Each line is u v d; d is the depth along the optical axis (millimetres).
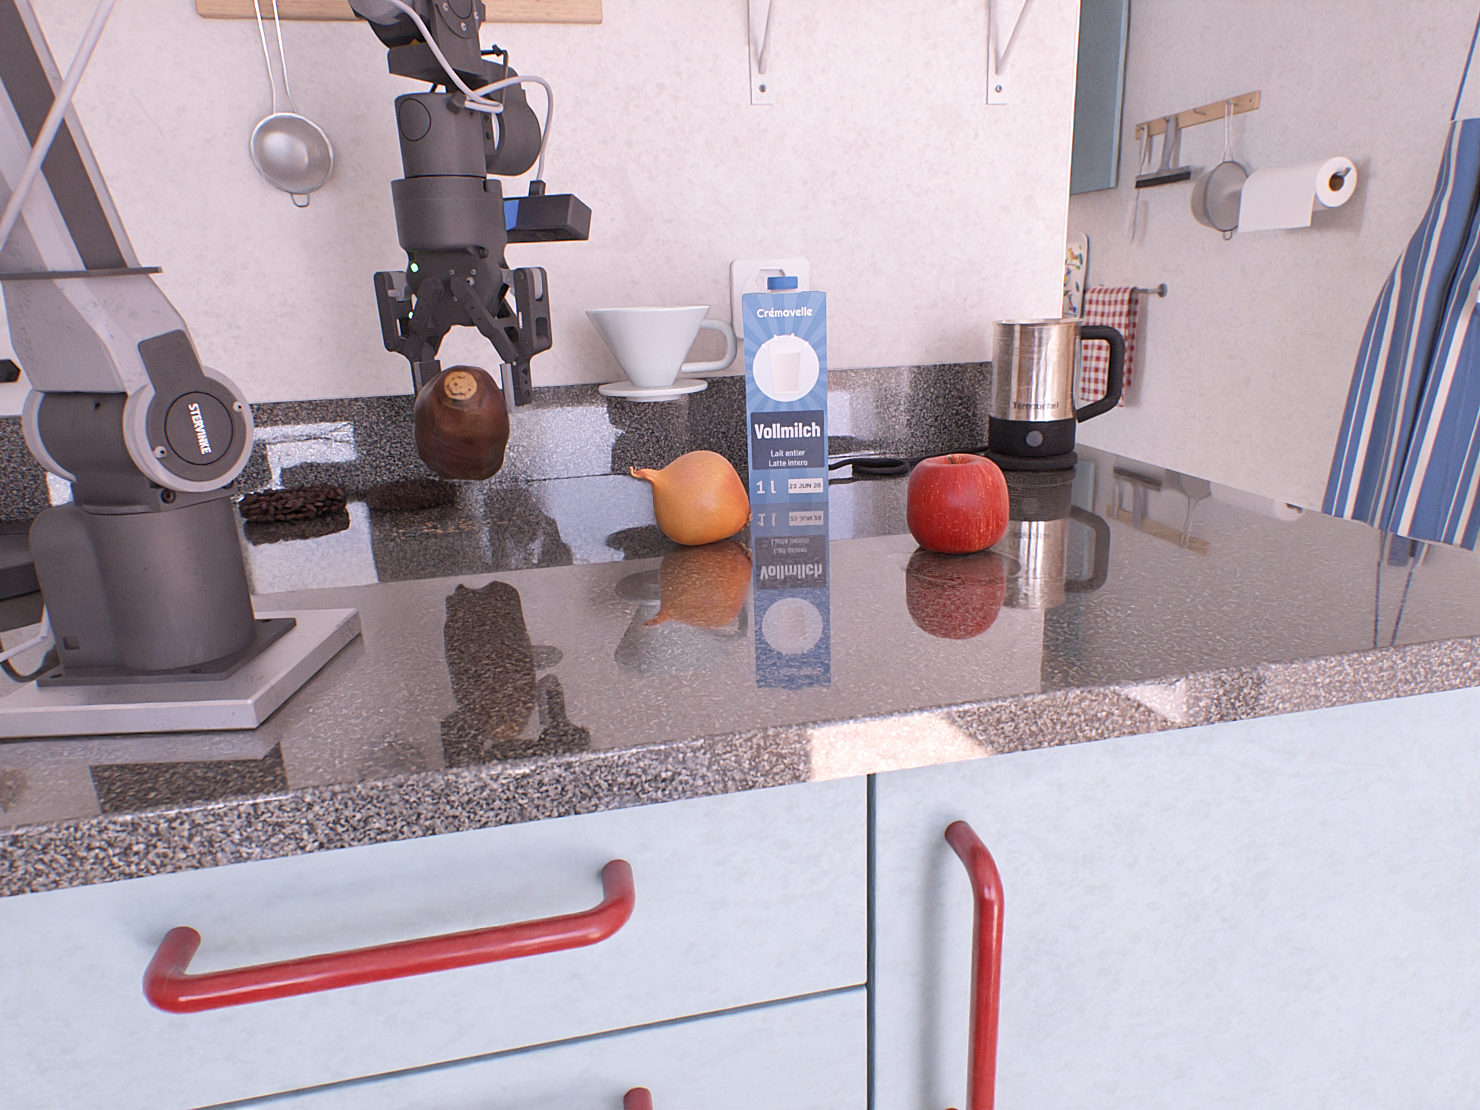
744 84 930
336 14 831
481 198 626
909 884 477
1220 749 494
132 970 403
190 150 849
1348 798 523
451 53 602
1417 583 566
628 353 839
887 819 463
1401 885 551
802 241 985
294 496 856
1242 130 2364
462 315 659
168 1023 413
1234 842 515
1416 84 1889
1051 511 769
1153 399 2819
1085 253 3069
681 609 570
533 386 957
